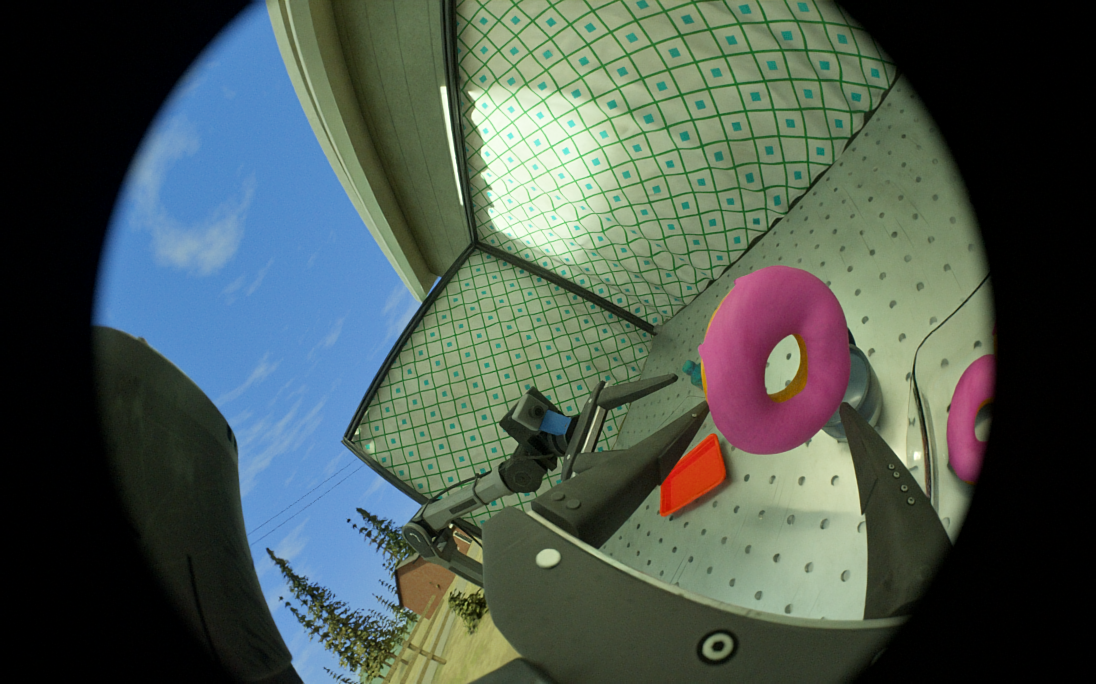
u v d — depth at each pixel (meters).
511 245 1.061
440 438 0.861
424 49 0.350
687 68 0.236
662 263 0.749
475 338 0.996
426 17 0.236
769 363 0.343
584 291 1.065
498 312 1.046
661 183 0.532
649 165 0.503
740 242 0.532
